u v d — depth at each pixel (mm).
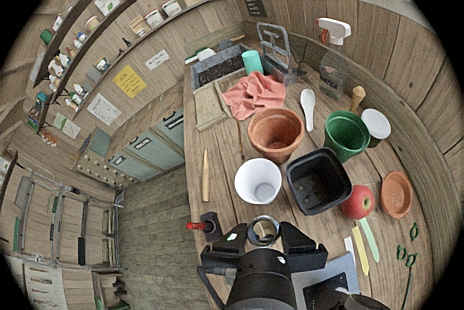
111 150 1171
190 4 555
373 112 202
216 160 392
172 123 1033
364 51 177
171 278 1057
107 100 1036
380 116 190
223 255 136
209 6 645
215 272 118
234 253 140
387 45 102
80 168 1206
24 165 505
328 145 236
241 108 423
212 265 136
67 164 1253
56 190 966
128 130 1165
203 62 845
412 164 140
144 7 507
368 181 212
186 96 635
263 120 288
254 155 355
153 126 985
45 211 698
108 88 943
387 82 160
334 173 205
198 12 673
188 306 859
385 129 176
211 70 840
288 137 301
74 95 720
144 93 1151
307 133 328
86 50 534
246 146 376
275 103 403
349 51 227
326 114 324
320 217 233
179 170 1646
